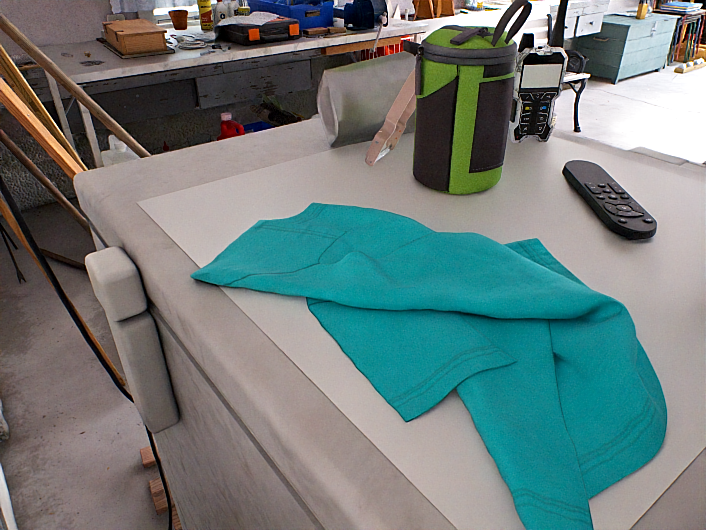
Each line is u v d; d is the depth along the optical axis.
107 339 2.099
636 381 0.332
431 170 0.606
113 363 1.985
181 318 0.448
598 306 0.385
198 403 0.519
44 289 2.387
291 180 0.648
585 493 0.289
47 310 2.257
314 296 0.434
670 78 5.502
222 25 2.400
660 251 0.506
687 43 5.953
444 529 0.277
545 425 0.326
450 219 0.562
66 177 3.113
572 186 0.630
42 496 1.526
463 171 0.591
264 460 0.396
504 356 0.374
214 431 0.504
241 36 2.352
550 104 0.727
